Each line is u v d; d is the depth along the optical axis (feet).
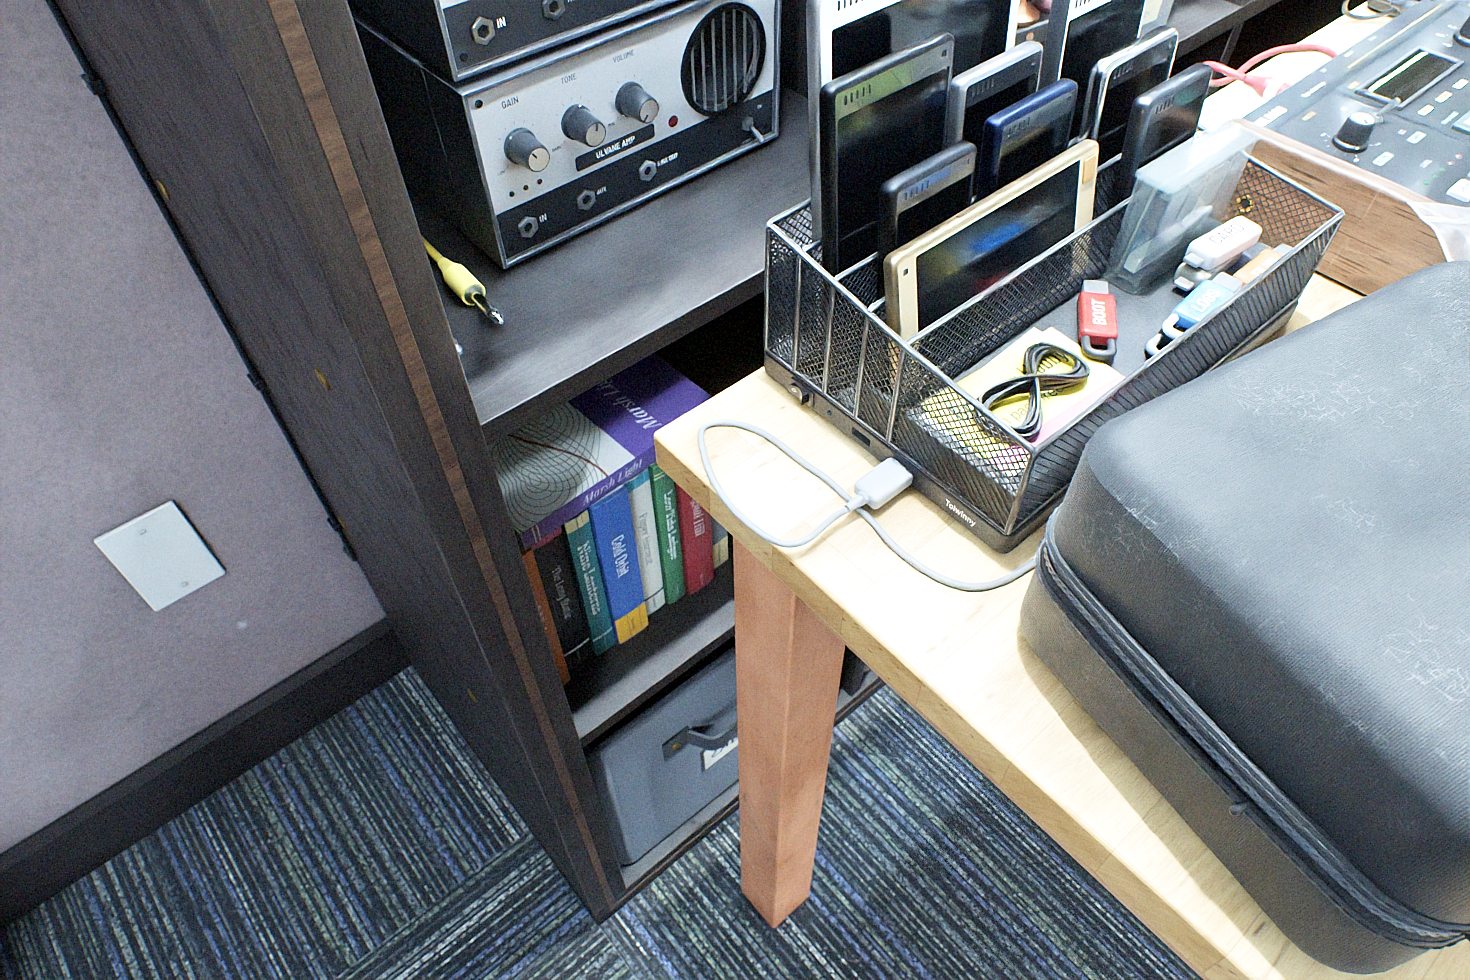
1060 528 1.146
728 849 3.530
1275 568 0.926
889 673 1.372
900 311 1.369
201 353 2.653
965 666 1.312
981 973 3.253
